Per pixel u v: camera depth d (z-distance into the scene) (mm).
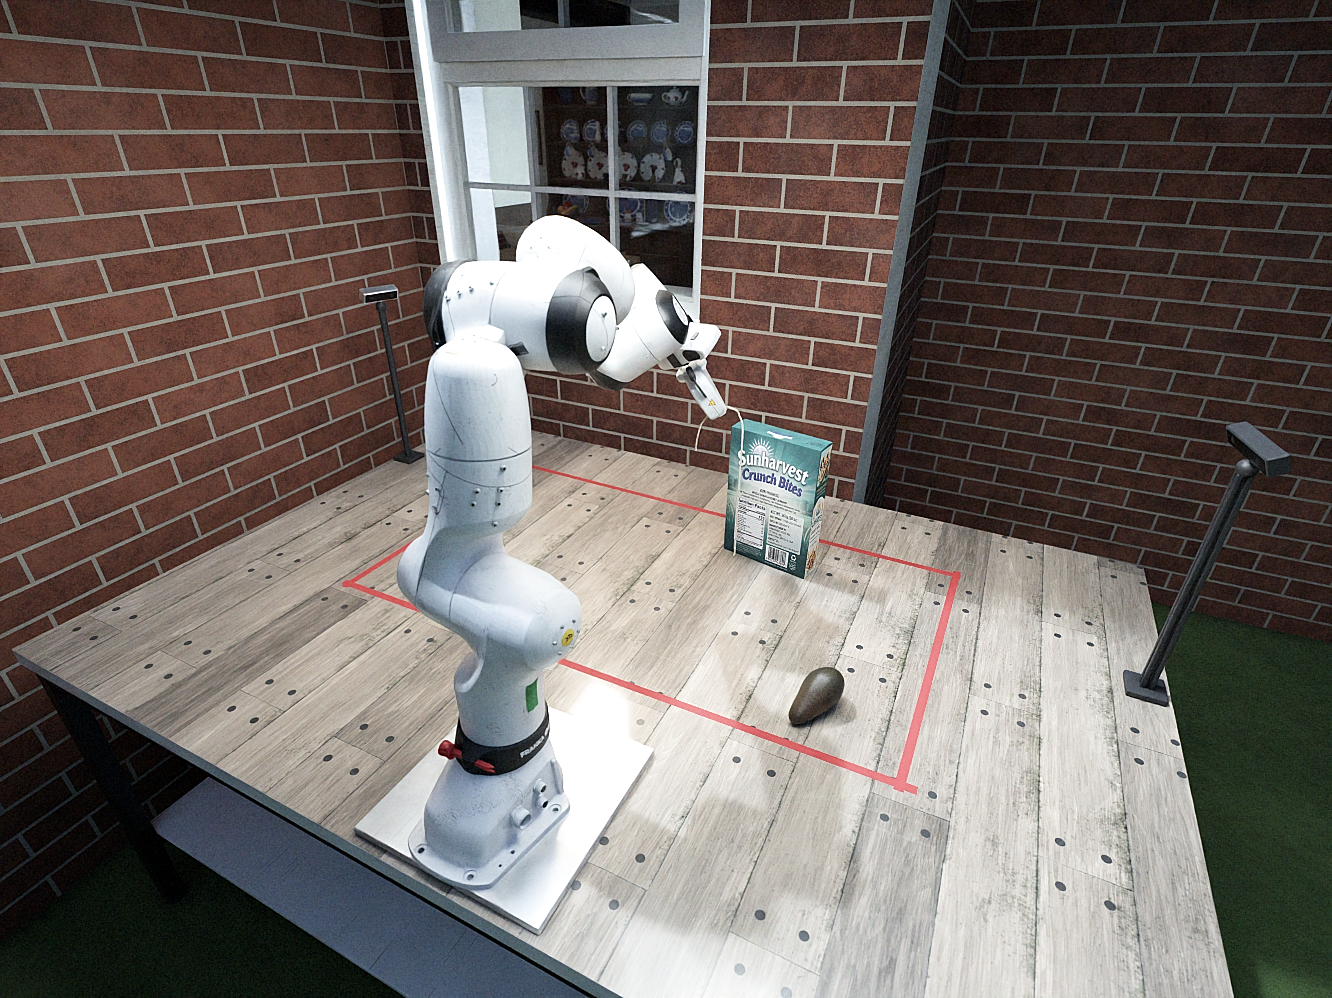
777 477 1398
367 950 1301
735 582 1448
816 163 1594
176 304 1568
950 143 2304
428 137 2012
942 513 2876
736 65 1575
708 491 1805
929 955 801
